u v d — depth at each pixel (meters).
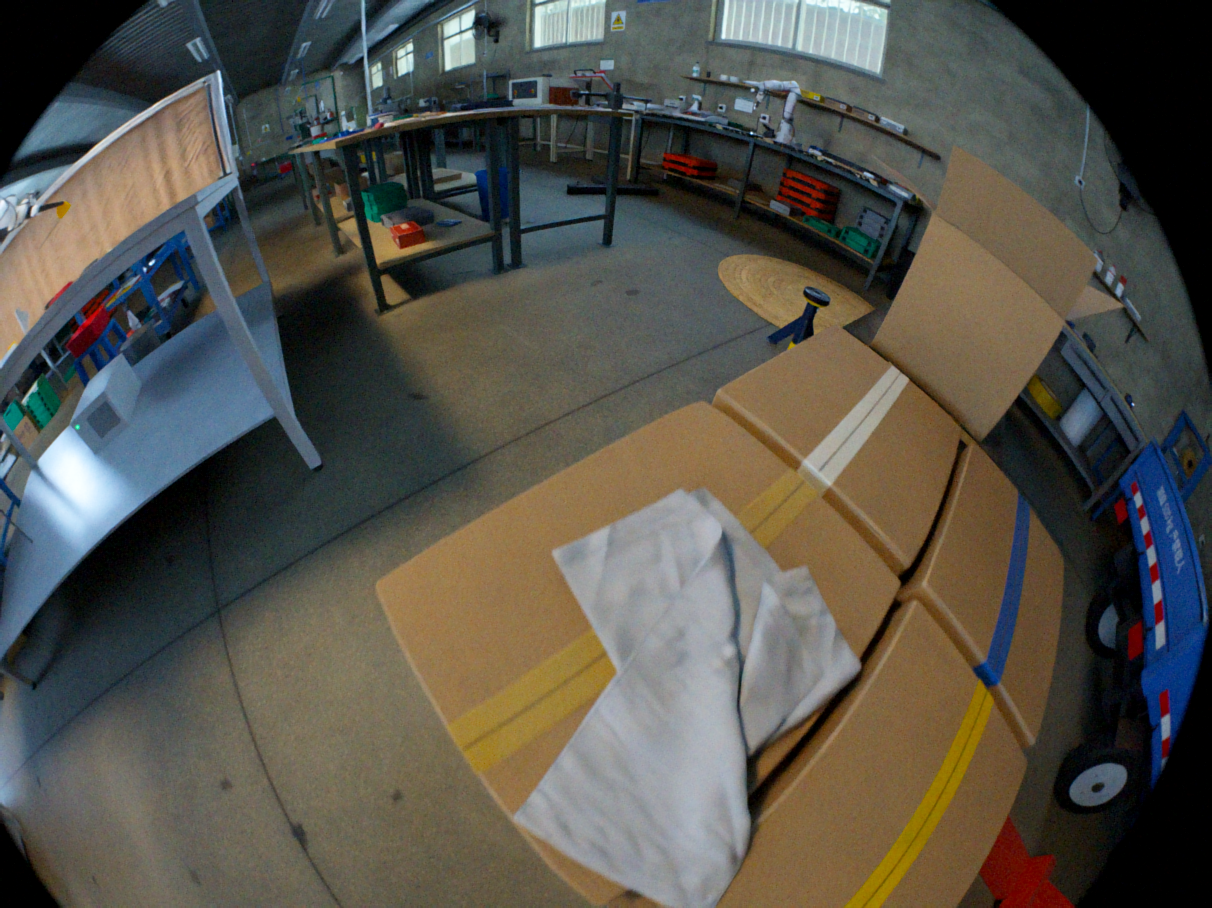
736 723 0.261
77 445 0.802
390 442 1.096
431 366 1.300
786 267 2.062
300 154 1.976
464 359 1.322
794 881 0.194
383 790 0.597
